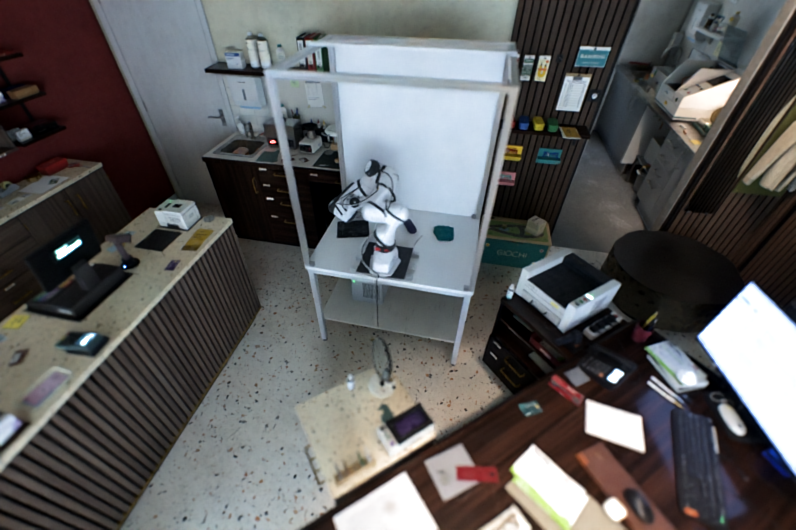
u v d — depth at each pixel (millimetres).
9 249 2422
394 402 1599
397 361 2625
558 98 2671
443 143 2325
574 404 1579
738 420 1485
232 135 3368
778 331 1325
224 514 1931
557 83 2610
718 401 1569
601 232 3761
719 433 1485
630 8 2259
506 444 1456
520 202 3282
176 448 2182
